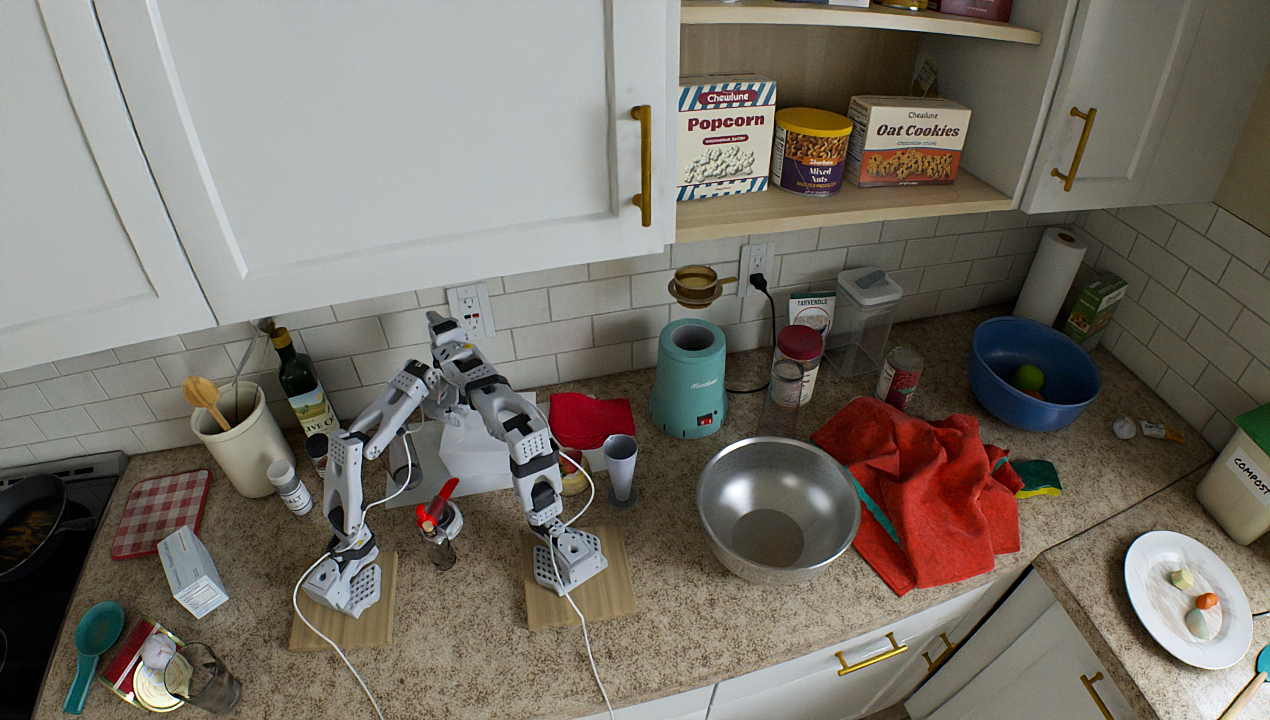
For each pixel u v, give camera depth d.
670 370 0.980
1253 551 0.765
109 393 0.886
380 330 0.984
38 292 0.472
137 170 0.440
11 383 0.800
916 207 0.743
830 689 1.018
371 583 0.776
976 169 0.842
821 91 0.917
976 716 1.028
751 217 0.701
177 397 0.939
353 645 0.718
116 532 0.836
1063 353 1.081
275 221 0.524
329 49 0.445
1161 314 1.073
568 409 1.089
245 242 0.527
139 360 0.871
